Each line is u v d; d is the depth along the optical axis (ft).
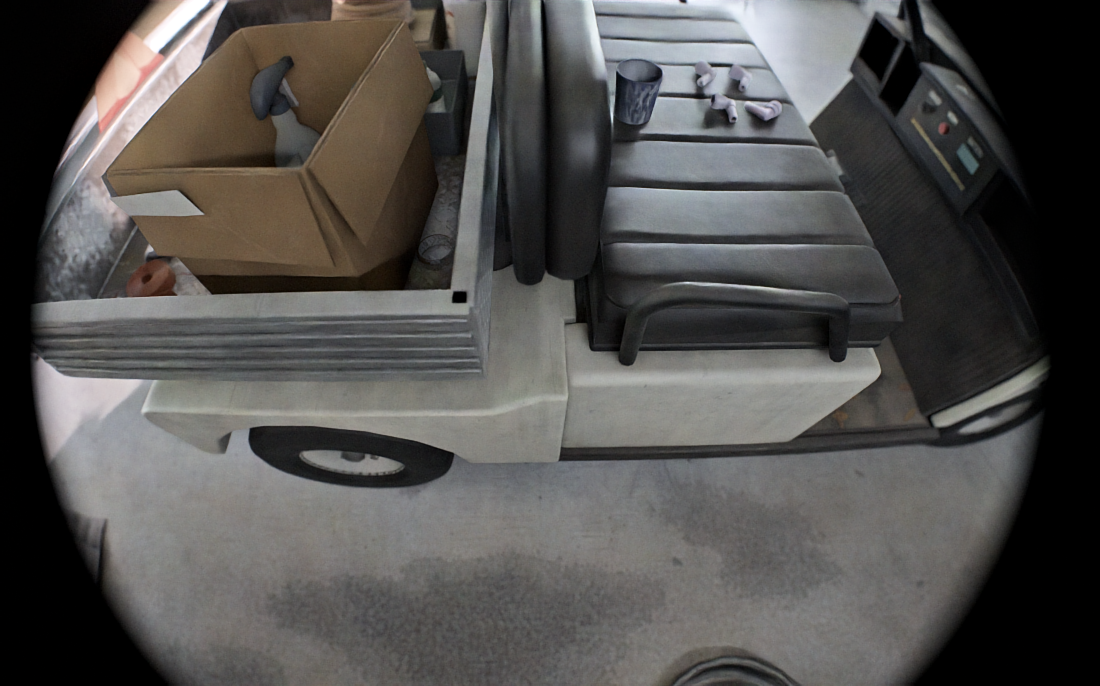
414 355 2.023
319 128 2.630
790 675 3.091
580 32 1.445
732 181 2.418
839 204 2.304
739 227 2.222
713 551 3.606
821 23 9.014
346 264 1.868
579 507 3.801
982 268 2.888
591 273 2.255
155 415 2.330
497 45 1.789
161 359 2.014
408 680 3.109
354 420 2.348
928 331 3.260
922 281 3.361
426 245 2.649
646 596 3.436
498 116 2.095
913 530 3.624
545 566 3.558
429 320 1.739
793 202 2.317
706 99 2.811
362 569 3.522
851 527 3.669
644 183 2.390
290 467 3.218
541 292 2.461
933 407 3.127
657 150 2.529
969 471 3.877
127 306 1.694
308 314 1.675
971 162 2.796
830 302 1.663
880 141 3.866
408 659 3.187
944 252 3.201
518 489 3.878
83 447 3.953
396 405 2.306
